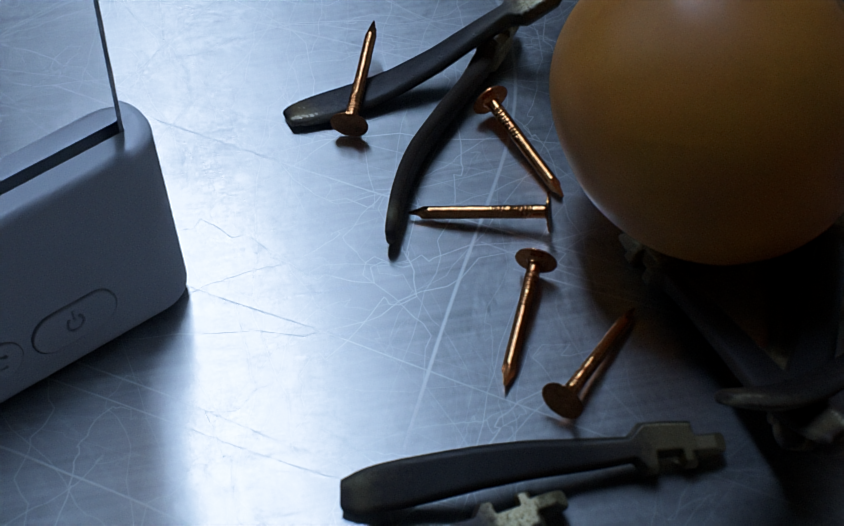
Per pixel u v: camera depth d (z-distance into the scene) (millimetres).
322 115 436
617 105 360
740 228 361
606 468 360
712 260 374
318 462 372
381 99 437
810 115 351
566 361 384
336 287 403
